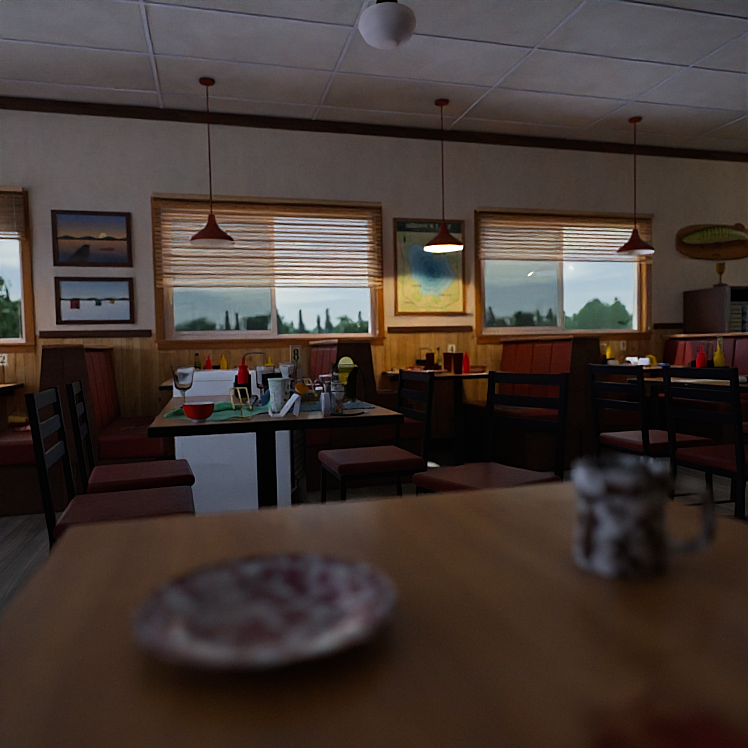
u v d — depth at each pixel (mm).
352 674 386
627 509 530
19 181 4610
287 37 3791
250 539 667
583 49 4028
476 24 3686
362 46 3924
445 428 5596
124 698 365
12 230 4575
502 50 4018
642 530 531
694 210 6208
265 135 5068
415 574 554
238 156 5019
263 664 401
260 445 2356
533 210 5653
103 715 348
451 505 792
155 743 322
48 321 4701
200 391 3333
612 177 5944
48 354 3637
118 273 4817
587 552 553
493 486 2107
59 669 400
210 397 2772
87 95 4574
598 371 3201
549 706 347
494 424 2553
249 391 2527
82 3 3375
